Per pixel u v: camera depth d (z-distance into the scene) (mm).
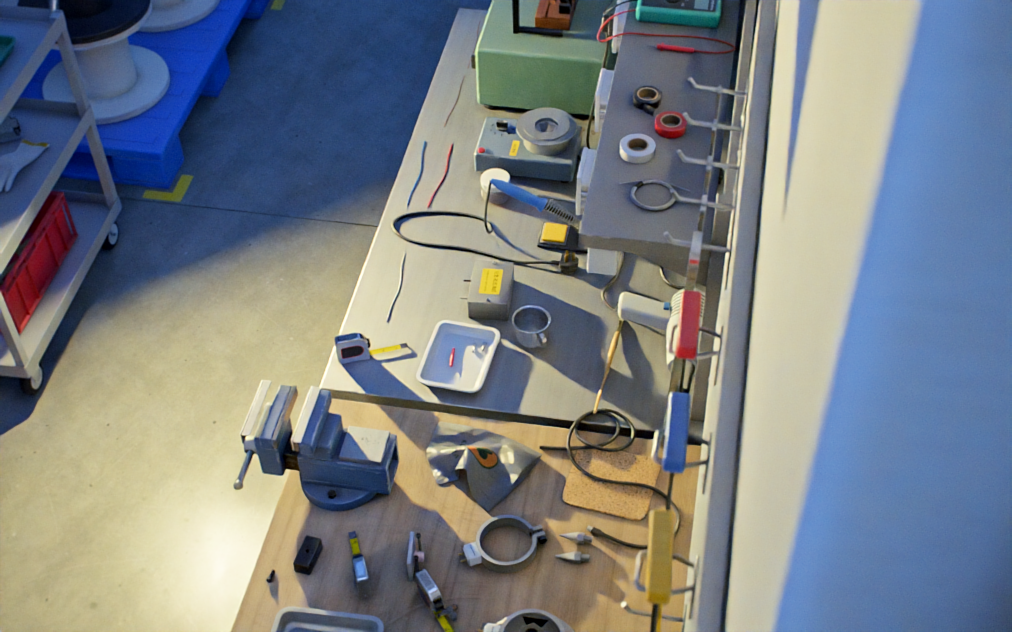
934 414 492
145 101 4323
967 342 463
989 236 428
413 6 4980
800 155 844
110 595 3290
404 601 2278
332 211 4223
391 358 2650
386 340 2682
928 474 516
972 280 442
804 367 610
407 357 2651
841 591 581
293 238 4142
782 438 697
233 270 4050
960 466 510
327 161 4387
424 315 2727
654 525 1283
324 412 2351
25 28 3571
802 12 1145
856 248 453
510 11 3149
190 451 3587
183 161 4395
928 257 439
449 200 2962
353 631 2237
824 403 498
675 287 2767
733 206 1638
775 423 769
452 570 2318
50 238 3812
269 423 2327
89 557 3365
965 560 551
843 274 485
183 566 3344
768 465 787
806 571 575
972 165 409
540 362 2638
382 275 2806
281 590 2295
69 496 3492
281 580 2308
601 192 2289
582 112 3126
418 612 2263
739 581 958
